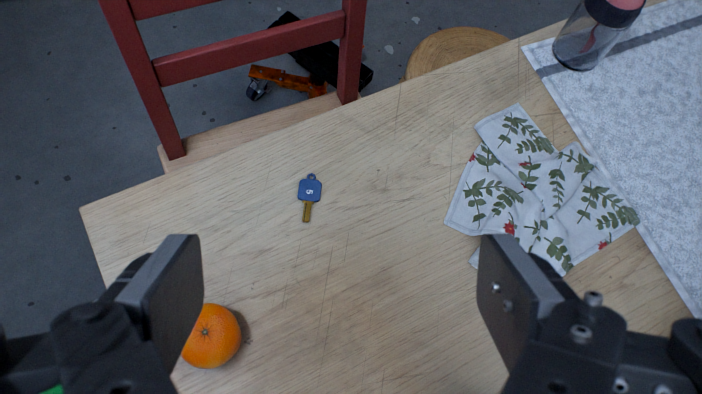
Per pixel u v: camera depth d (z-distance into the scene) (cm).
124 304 9.9
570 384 6.8
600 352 8.3
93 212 58.1
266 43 80.5
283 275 57.3
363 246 59.6
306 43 84.1
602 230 63.4
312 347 54.5
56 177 136.7
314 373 53.5
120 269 55.8
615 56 74.8
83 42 154.8
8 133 140.4
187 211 59.2
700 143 70.0
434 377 54.5
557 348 7.6
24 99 145.1
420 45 109.8
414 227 61.2
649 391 8.7
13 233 129.5
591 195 65.3
